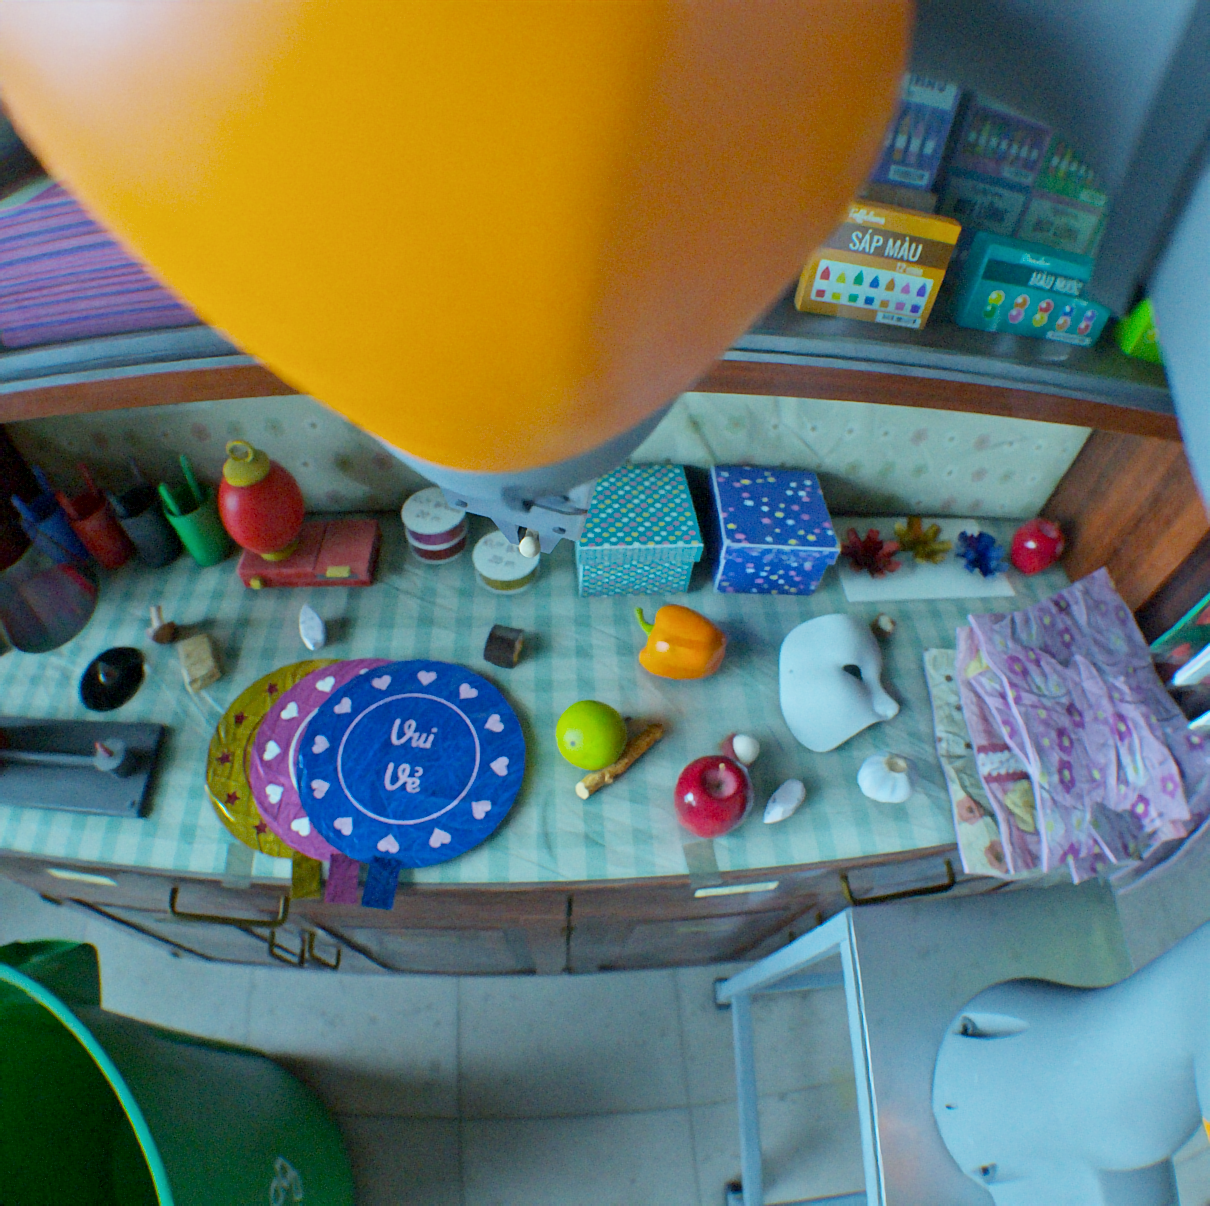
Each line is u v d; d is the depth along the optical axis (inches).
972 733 27.14
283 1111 33.23
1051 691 25.45
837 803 26.46
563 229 2.07
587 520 30.09
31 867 23.47
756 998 50.30
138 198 2.10
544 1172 40.41
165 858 22.04
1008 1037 20.14
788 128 2.11
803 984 44.22
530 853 24.21
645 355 3.25
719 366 18.34
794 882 28.00
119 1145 35.36
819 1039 48.25
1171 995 14.06
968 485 36.39
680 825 25.43
